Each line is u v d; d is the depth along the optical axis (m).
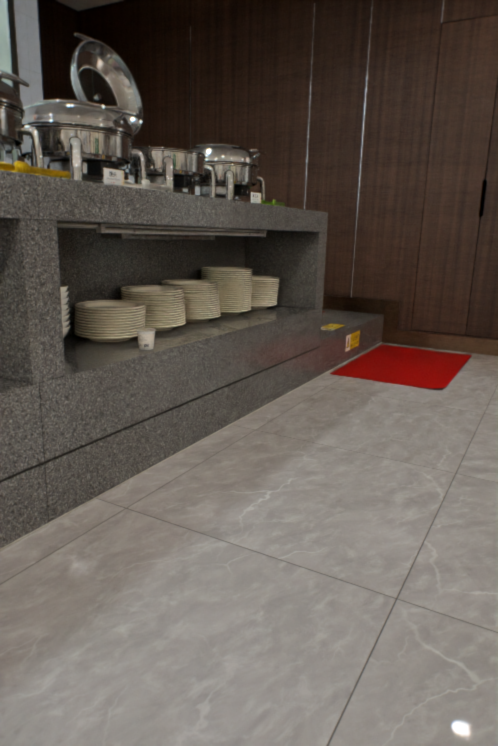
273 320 2.577
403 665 1.053
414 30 3.766
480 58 3.610
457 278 3.952
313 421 2.426
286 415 2.497
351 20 3.950
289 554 1.409
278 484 1.803
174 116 4.818
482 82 3.632
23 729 0.897
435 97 3.786
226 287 2.613
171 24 4.653
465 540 1.497
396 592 1.269
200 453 2.040
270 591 1.261
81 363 1.646
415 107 3.860
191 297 2.403
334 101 4.123
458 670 1.044
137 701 0.956
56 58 4.960
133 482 1.790
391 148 3.993
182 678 1.008
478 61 3.619
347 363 3.558
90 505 1.632
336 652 1.081
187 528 1.520
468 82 3.671
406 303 4.165
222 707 0.948
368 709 0.952
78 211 1.458
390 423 2.427
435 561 1.396
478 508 1.678
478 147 3.720
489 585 1.304
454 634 1.139
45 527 1.505
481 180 3.751
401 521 1.588
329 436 2.249
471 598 1.255
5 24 3.203
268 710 0.945
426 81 3.793
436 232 3.959
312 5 4.061
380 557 1.407
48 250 1.391
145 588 1.259
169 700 0.960
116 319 1.953
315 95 4.183
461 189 3.822
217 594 1.245
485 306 3.899
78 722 0.912
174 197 1.802
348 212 4.240
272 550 1.425
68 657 1.050
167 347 1.908
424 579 1.321
